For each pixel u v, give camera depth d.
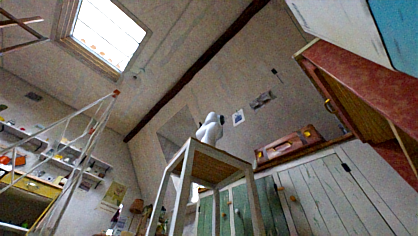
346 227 0.724
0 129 2.485
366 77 0.406
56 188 2.149
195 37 2.217
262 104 1.551
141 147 3.425
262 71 1.801
